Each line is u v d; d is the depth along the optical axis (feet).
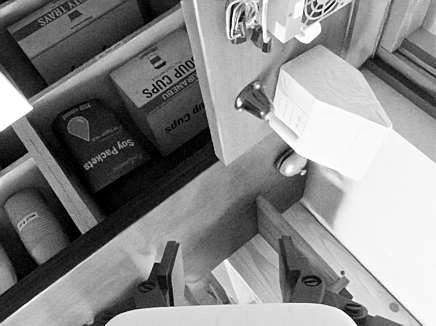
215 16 1.742
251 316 0.530
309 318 0.520
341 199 4.119
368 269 4.669
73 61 4.300
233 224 4.035
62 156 4.105
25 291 2.646
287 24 1.713
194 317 0.537
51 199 3.691
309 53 2.398
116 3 4.157
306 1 1.686
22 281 2.678
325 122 2.296
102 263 2.873
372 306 4.493
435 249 3.258
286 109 2.477
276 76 2.397
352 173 2.493
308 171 4.365
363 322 0.584
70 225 4.153
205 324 0.518
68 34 4.048
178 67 3.683
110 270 3.029
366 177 3.452
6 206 3.351
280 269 0.765
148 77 3.672
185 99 3.679
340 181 3.894
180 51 3.766
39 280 2.667
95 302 3.254
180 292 0.767
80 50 4.261
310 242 4.886
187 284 4.441
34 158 3.184
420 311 4.209
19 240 3.808
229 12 1.766
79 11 4.166
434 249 3.270
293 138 2.181
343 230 4.570
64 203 2.977
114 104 4.059
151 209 2.799
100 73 3.681
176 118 3.791
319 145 2.458
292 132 2.190
